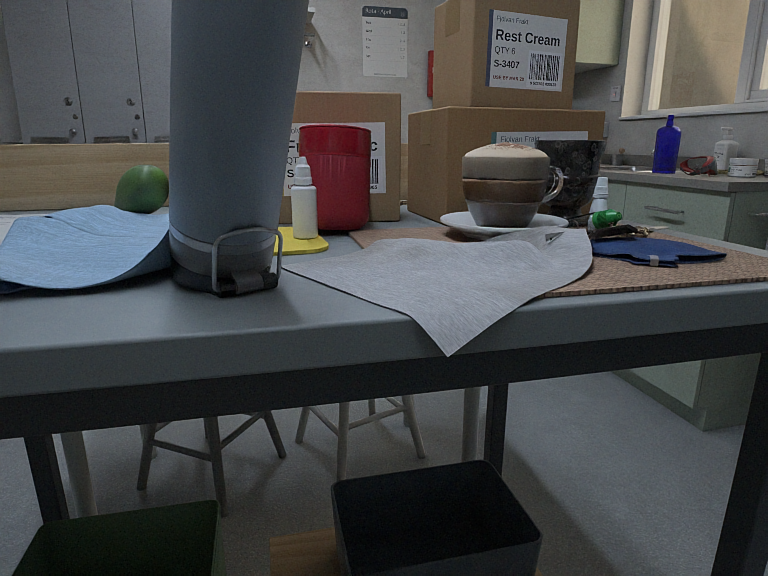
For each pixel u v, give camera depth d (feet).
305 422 5.717
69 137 8.535
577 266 1.408
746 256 1.600
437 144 2.273
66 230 1.706
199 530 2.864
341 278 1.352
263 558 4.169
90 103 8.478
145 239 1.742
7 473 5.209
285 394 1.170
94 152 2.808
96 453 5.577
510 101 2.288
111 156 2.834
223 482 4.633
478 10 2.129
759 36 7.208
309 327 1.022
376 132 2.257
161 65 8.582
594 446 5.738
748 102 7.406
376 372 1.210
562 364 1.332
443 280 1.291
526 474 5.253
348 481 3.510
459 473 3.712
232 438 4.812
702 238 1.984
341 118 2.218
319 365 1.047
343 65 10.656
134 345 0.948
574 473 5.264
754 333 1.468
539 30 2.249
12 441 5.781
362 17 10.489
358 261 1.535
